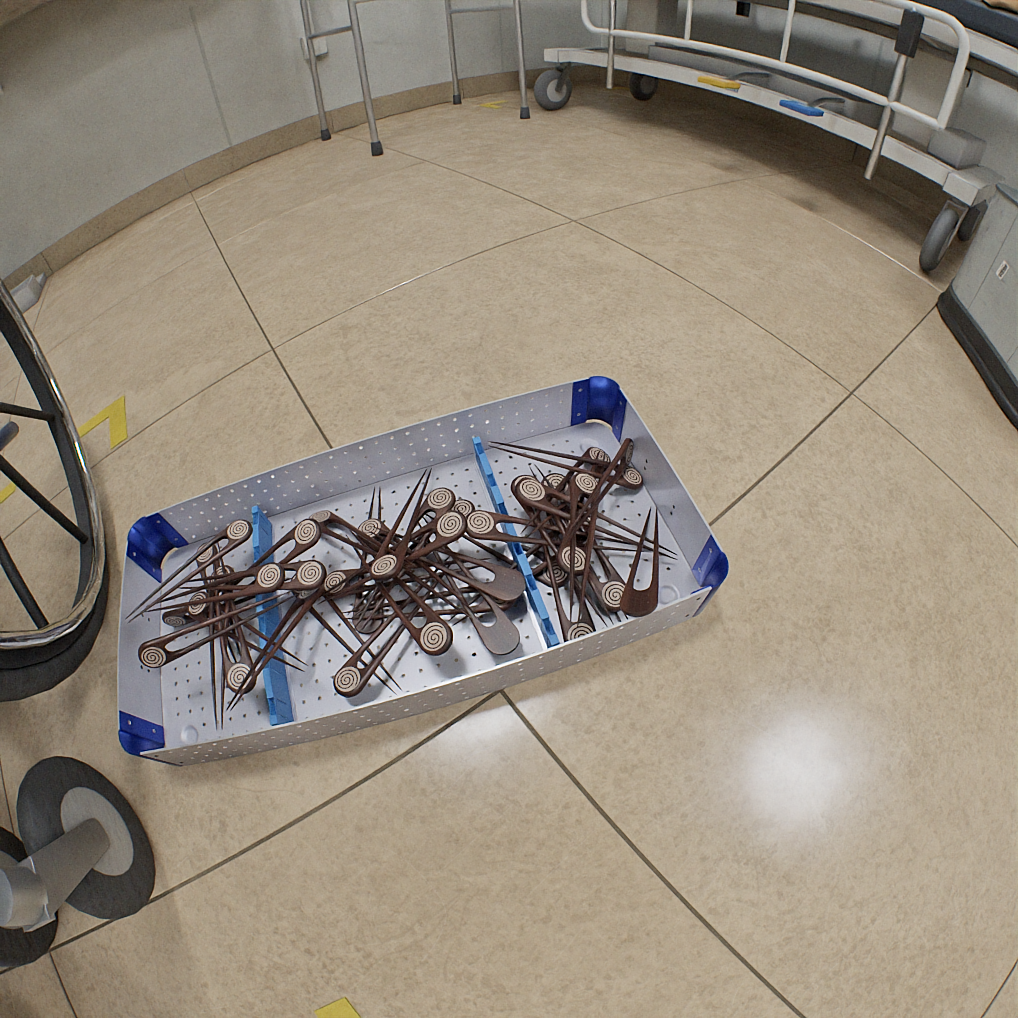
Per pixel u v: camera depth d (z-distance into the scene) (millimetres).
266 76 1176
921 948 231
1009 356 555
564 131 1285
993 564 439
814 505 496
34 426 639
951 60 586
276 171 1264
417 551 428
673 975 260
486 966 272
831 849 304
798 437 551
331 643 424
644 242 817
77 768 272
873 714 366
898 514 485
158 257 976
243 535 437
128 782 336
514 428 530
